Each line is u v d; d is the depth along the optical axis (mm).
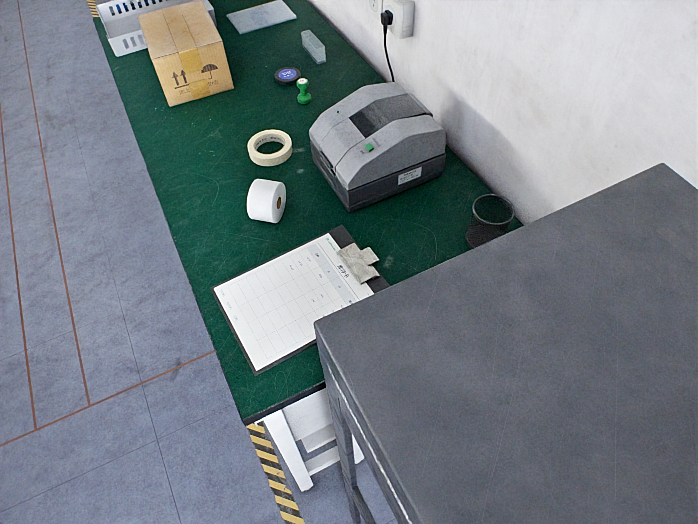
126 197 2309
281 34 1594
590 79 795
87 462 1599
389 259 1045
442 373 468
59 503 1525
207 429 1651
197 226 1121
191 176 1218
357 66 1469
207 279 1033
